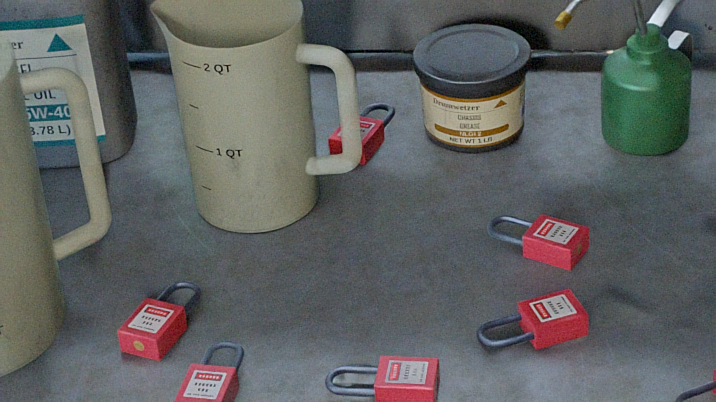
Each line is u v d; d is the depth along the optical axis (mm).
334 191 1601
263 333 1431
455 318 1432
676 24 1764
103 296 1487
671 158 1613
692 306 1426
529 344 1398
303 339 1421
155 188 1624
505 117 1625
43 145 1644
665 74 1581
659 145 1611
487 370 1374
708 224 1521
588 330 1408
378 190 1598
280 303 1464
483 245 1515
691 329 1401
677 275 1462
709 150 1620
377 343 1411
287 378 1381
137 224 1576
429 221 1551
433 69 1609
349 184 1610
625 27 1772
